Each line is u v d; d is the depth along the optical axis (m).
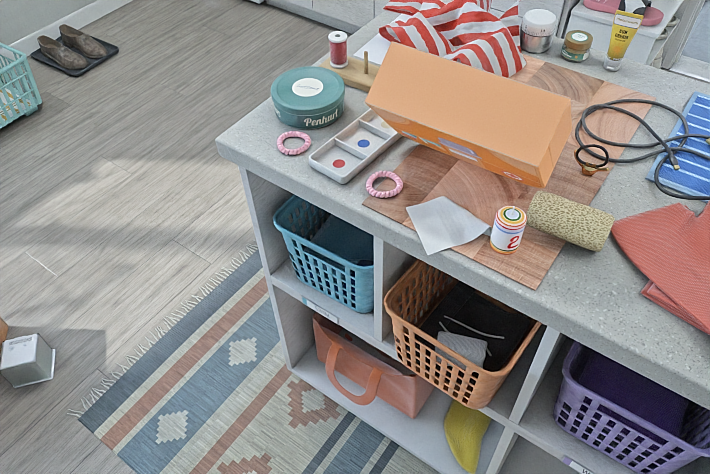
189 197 2.176
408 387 1.379
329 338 1.401
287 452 1.536
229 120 2.473
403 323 0.953
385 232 0.846
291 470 1.505
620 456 0.973
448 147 0.852
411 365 1.072
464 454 1.390
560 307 0.735
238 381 1.674
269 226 1.163
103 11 3.074
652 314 0.725
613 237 0.808
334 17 2.801
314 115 0.956
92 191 2.211
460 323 1.129
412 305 1.086
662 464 0.892
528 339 0.920
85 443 1.571
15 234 2.077
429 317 1.138
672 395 0.953
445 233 0.816
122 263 1.977
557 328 0.751
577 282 0.760
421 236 0.814
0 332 1.766
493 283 0.771
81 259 1.993
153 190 2.206
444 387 1.070
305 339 1.561
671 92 1.020
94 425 1.599
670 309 0.723
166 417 1.609
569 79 1.049
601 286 0.755
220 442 1.558
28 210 2.154
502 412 1.038
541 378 0.978
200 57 2.798
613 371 0.979
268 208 1.131
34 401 1.655
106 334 1.794
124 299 1.879
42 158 2.344
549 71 1.066
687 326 0.712
